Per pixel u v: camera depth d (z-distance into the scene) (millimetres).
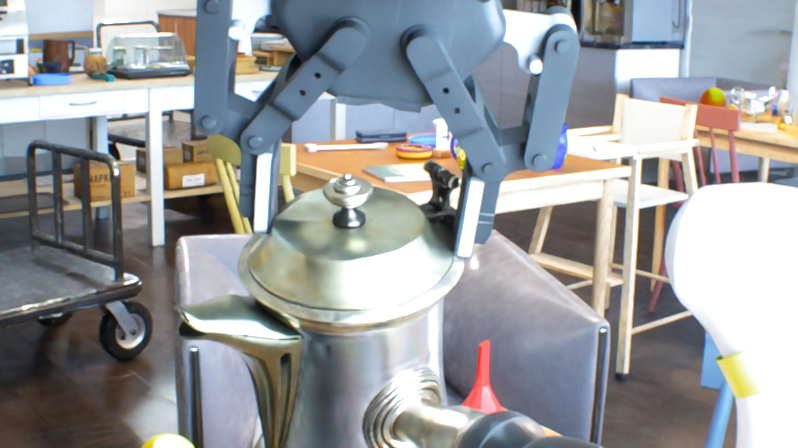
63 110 4699
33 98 4609
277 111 410
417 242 428
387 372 437
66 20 6654
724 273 756
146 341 3653
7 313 3151
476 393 1271
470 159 418
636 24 6600
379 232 432
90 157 3487
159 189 5042
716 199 779
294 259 422
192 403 1688
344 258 416
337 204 429
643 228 5643
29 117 4617
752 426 771
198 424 1697
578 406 1827
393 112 7526
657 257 4459
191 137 6038
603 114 6637
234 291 2056
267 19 7398
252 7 395
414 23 390
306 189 3146
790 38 6122
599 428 1839
